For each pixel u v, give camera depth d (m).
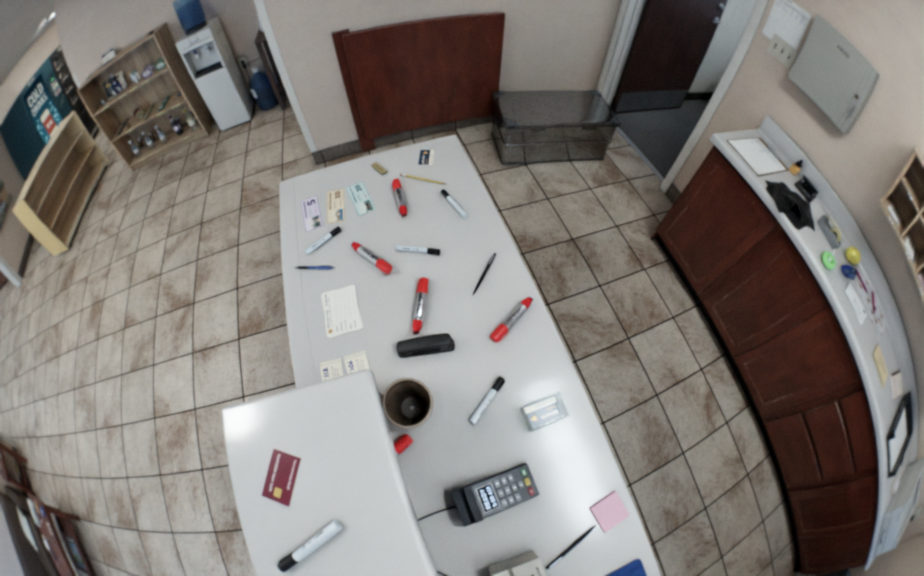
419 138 2.423
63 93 1.958
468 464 0.745
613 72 2.293
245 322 1.707
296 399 0.521
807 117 1.014
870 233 0.838
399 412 0.784
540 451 0.758
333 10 1.453
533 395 0.827
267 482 0.449
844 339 0.824
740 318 1.403
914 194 0.474
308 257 1.022
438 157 1.237
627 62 2.216
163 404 1.443
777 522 1.103
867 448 0.626
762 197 1.099
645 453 1.393
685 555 1.118
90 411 1.339
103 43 1.436
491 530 0.667
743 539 1.102
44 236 1.660
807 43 0.779
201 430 1.400
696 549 1.125
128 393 1.444
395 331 0.909
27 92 1.071
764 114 1.253
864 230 0.872
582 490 0.708
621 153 2.388
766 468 1.279
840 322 0.826
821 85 0.819
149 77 1.859
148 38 1.565
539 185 2.196
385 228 1.075
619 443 1.424
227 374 1.558
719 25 2.096
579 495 0.702
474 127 2.491
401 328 0.913
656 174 2.285
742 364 1.424
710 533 1.156
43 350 1.473
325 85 1.825
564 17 1.879
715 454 1.358
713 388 1.529
